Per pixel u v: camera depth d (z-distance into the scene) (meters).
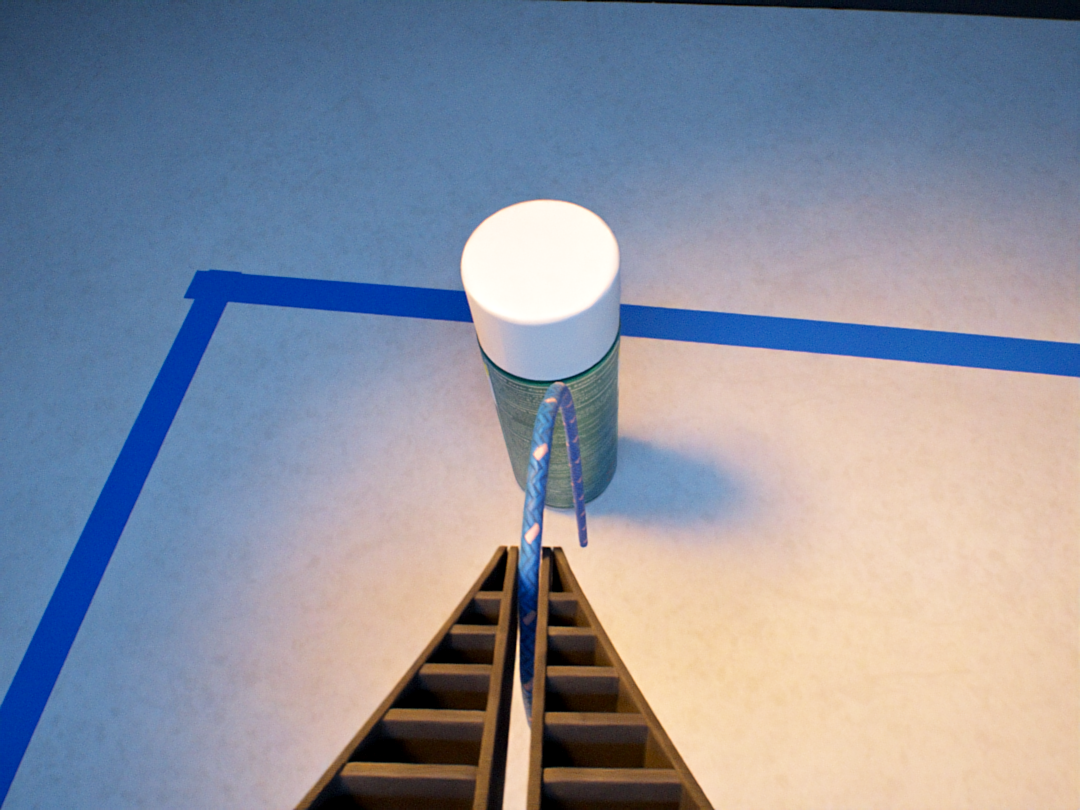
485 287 0.266
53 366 0.497
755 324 0.474
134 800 0.358
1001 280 0.478
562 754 0.105
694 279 0.496
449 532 0.418
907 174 0.531
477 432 0.449
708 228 0.517
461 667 0.113
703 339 0.471
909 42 0.605
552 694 0.113
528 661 0.147
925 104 0.566
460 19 0.662
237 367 0.486
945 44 0.601
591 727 0.102
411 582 0.405
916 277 0.484
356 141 0.589
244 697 0.380
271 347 0.492
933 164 0.534
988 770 0.339
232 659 0.390
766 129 0.563
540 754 0.096
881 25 0.619
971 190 0.519
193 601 0.408
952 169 0.530
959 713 0.353
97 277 0.535
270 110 0.617
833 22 0.625
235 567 0.416
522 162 0.563
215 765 0.364
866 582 0.387
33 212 0.576
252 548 0.421
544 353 0.275
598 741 0.103
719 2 0.646
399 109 0.605
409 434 0.451
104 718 0.379
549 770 0.094
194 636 0.398
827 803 0.338
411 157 0.575
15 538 0.434
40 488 0.450
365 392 0.469
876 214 0.514
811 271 0.492
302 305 0.508
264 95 0.628
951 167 0.531
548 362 0.281
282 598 0.405
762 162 0.546
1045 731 0.346
